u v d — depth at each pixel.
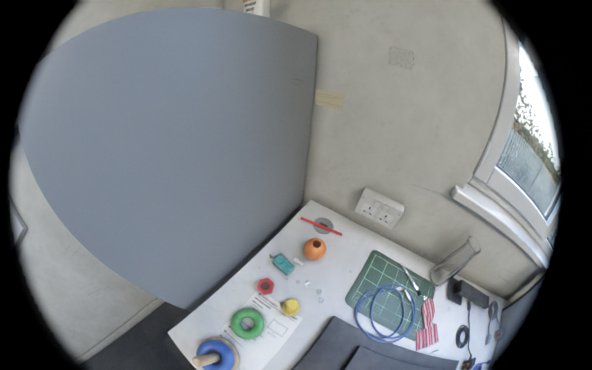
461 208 0.293
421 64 0.223
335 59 0.351
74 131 0.071
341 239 0.524
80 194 0.097
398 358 0.186
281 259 0.446
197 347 0.240
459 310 0.227
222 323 0.306
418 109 0.287
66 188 0.076
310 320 0.326
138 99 0.131
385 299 0.345
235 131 0.284
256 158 0.364
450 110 0.229
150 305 0.691
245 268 0.440
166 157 0.198
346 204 0.589
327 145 0.519
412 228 0.441
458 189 0.276
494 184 0.212
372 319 0.303
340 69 0.360
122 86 0.105
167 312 0.747
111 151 0.126
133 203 0.174
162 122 0.172
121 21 0.053
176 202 0.240
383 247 0.488
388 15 0.195
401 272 0.403
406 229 0.460
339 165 0.527
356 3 0.216
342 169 0.527
